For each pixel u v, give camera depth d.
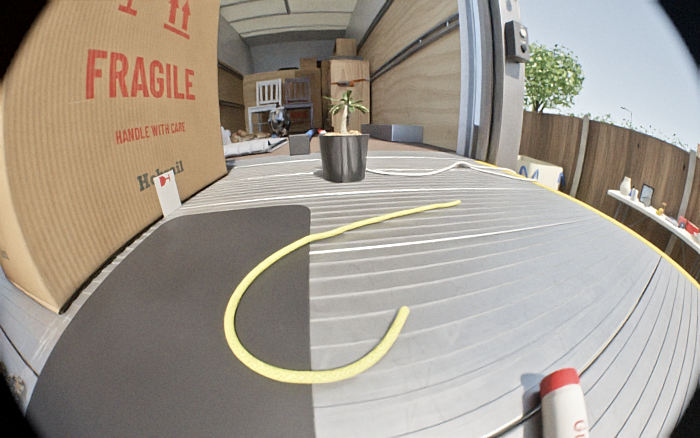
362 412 0.068
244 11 2.040
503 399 0.063
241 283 0.124
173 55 0.205
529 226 0.214
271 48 3.706
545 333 0.089
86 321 0.071
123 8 0.070
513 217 0.235
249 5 1.908
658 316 0.051
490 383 0.072
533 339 0.088
